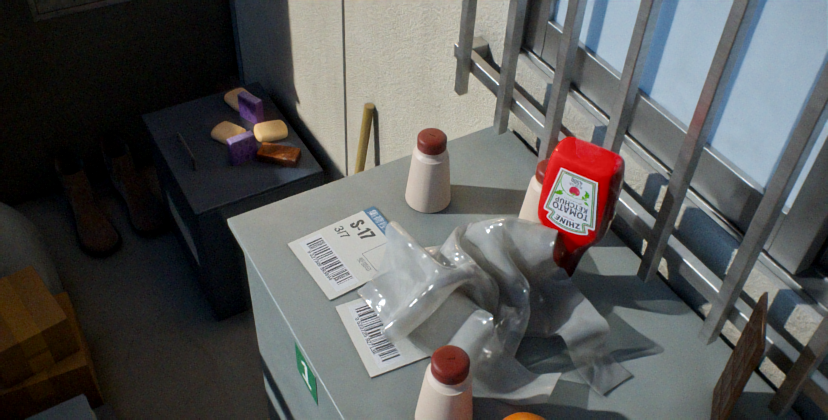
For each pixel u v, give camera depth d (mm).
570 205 898
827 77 672
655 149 1016
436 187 1068
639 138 1035
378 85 1644
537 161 1102
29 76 2248
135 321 2202
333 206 1098
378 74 1625
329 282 1002
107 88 2388
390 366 919
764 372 943
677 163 863
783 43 812
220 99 2230
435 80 1419
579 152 871
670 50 951
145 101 2479
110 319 2204
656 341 959
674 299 1005
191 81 2512
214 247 2022
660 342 958
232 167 2038
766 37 828
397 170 1154
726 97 900
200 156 2063
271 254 1034
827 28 765
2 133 2318
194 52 2452
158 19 2326
